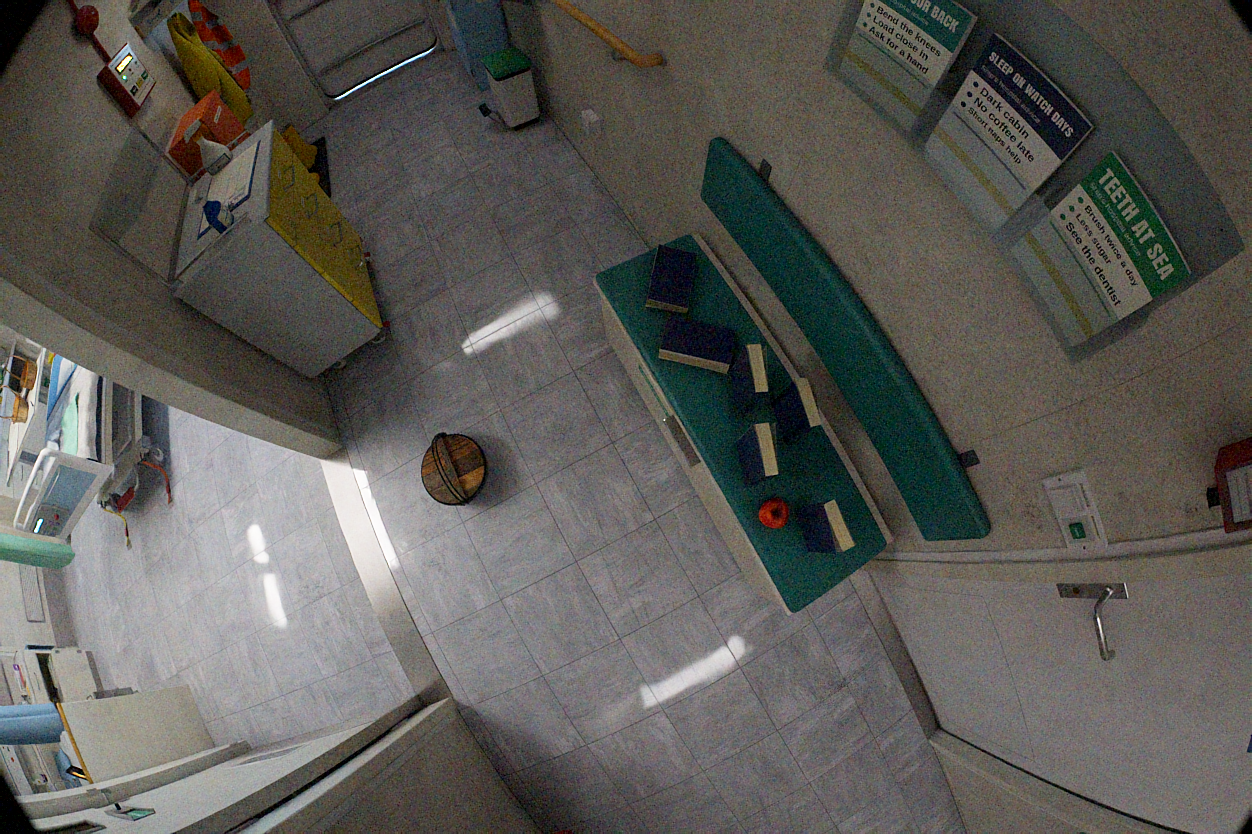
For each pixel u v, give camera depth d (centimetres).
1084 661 52.7
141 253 63.4
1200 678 20.6
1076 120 22.9
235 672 129.7
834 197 72.0
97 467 94.0
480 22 164.3
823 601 144.2
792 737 131.5
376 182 191.6
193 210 83.7
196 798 41.9
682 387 113.2
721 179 95.6
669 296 115.6
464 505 141.9
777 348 120.0
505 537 149.7
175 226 80.3
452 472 142.7
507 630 141.7
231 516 148.2
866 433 102.1
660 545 149.5
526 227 181.1
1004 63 26.5
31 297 22.9
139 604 131.8
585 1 100.0
